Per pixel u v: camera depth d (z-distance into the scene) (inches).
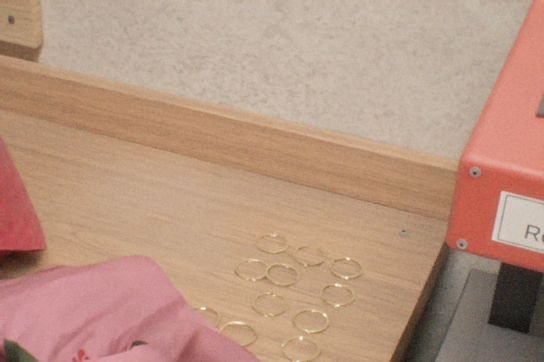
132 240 36.83
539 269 20.22
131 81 42.60
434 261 36.77
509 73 23.02
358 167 39.32
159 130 42.09
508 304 36.53
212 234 37.47
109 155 41.96
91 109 42.92
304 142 39.70
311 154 39.85
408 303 34.53
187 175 40.94
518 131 20.58
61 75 42.90
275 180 40.98
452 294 41.70
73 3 41.77
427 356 43.79
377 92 38.50
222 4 39.16
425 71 37.32
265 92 40.38
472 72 36.62
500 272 36.00
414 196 39.00
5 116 44.42
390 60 37.64
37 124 43.93
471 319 37.67
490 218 20.06
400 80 37.89
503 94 22.04
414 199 39.07
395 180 38.98
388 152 38.67
